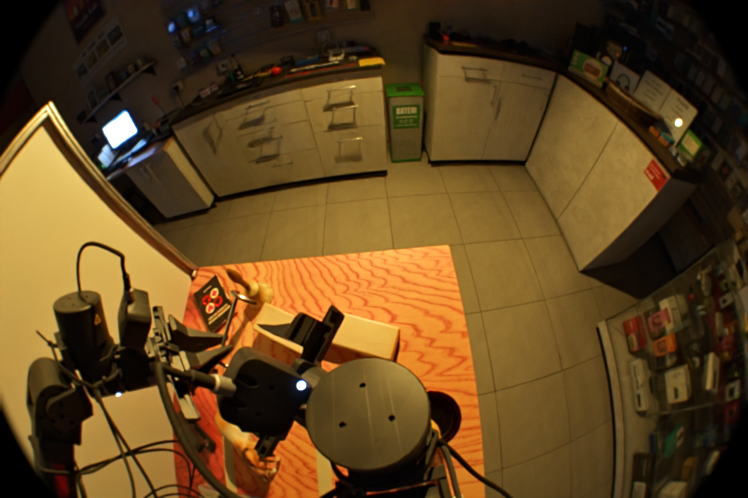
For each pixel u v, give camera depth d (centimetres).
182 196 162.1
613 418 73.2
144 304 15.1
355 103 129.8
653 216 74.3
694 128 58.6
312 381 17.4
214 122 124.7
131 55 83.6
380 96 126.6
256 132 138.5
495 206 162.9
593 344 102.7
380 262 64.3
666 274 111.9
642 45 44.3
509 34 115.1
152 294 47.8
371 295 59.6
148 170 130.9
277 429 11.5
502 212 159.6
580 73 88.4
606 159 89.9
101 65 72.0
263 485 35.0
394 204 170.0
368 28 120.9
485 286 132.4
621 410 67.6
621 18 60.8
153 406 37.3
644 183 66.0
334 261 65.5
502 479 74.4
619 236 90.9
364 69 109.5
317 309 58.7
